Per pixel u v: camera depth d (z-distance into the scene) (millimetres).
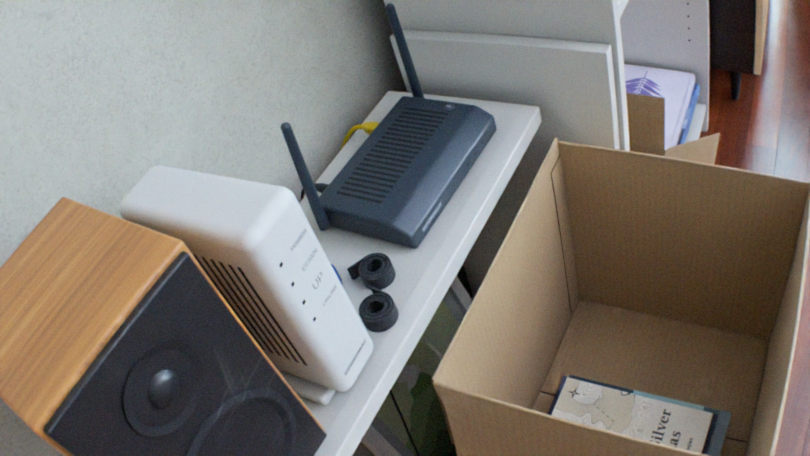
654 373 818
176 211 439
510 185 890
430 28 774
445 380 578
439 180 657
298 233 438
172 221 437
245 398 418
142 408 347
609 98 703
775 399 506
